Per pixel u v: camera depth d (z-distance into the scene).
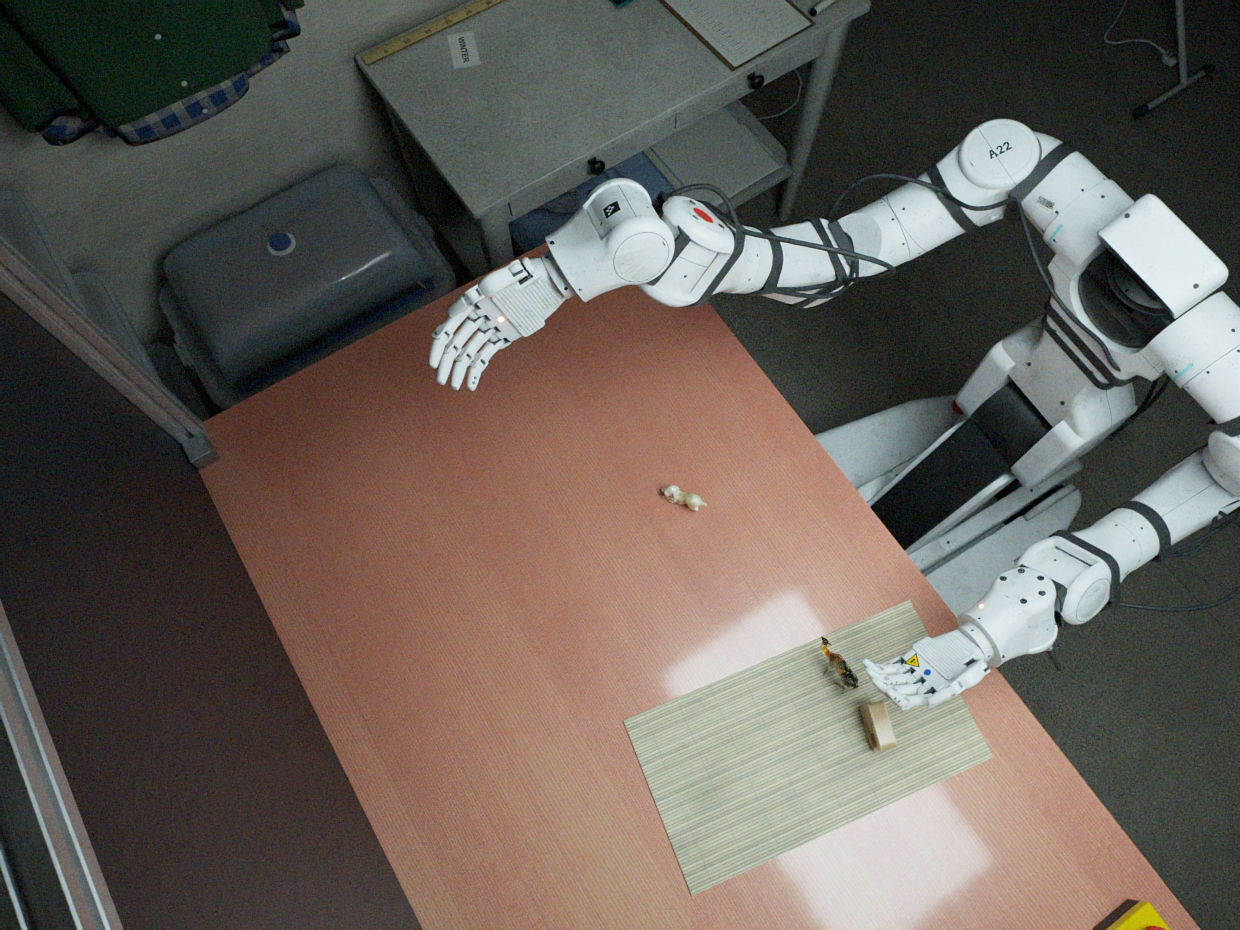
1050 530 1.817
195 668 0.926
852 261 1.149
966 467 1.536
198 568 1.133
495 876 1.199
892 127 2.714
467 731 1.273
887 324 2.443
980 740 1.265
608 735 1.271
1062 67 2.813
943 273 2.508
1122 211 1.035
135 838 0.627
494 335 0.954
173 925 0.609
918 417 1.916
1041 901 1.187
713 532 1.389
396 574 1.362
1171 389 2.366
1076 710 2.043
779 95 2.763
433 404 1.475
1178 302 0.938
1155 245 0.947
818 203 2.602
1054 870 1.202
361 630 1.329
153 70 1.356
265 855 0.826
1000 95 2.766
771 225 2.571
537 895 1.190
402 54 1.827
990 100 2.758
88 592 0.782
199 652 0.964
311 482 1.421
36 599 0.685
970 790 1.242
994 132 1.096
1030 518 1.820
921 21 2.889
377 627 1.331
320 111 1.893
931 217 1.134
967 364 2.395
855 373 2.384
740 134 2.406
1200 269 0.925
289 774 1.020
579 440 1.450
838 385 2.370
